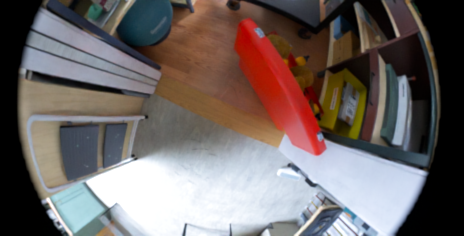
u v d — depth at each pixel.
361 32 0.363
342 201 0.198
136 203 0.790
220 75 0.834
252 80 0.745
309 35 0.752
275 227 0.716
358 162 0.219
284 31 0.848
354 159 0.240
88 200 0.565
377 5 0.238
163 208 0.793
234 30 0.847
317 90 0.832
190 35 0.846
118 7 0.320
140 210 0.787
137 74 0.583
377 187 0.107
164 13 0.581
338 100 0.527
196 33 0.846
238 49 0.492
